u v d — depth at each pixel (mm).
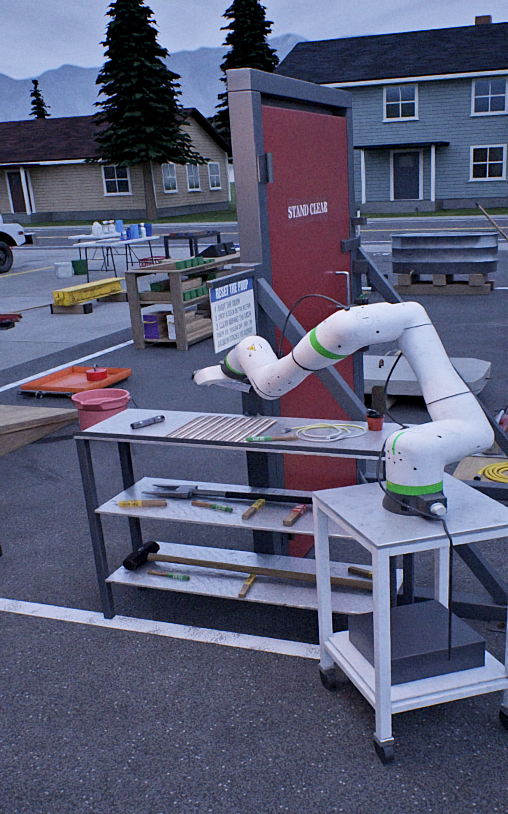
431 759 2241
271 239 2844
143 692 2591
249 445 2564
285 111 2865
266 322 2856
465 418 2211
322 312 3401
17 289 12932
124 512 2832
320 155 3225
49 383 6517
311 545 3518
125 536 3738
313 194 3189
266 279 2820
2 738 2404
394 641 2300
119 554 3560
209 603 3116
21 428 5052
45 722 2467
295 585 2859
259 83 2637
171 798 2141
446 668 2280
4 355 7890
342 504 2249
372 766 2224
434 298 10193
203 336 8127
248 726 2409
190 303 7823
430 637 2312
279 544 3147
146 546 3088
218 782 2191
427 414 5391
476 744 2291
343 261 3603
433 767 2211
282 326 2773
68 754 2324
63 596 3218
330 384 2792
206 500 2906
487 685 2256
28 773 2256
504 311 9068
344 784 2164
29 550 3638
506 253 15031
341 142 3446
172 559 3020
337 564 2999
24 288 13019
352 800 2107
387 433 2648
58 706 2540
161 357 7489
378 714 2189
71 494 4274
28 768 2275
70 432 5344
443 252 10239
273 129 2782
